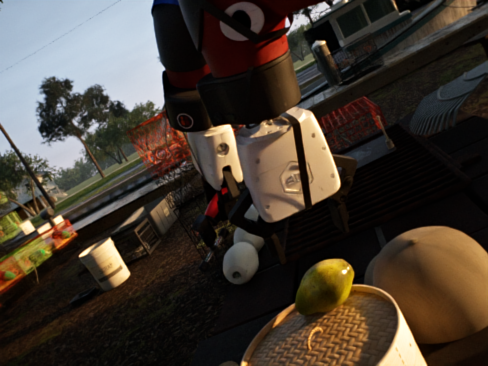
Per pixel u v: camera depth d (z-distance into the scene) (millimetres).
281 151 462
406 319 579
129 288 3469
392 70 6117
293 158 469
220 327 923
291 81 436
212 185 679
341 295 542
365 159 1398
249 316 902
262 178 469
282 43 421
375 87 6219
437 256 579
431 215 899
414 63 6049
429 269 570
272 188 475
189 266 3165
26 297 5489
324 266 555
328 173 488
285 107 435
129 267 4115
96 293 3863
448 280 555
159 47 559
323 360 483
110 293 3625
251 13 369
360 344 479
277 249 517
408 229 896
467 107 3226
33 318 4238
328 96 6381
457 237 607
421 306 562
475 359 512
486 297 551
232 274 1022
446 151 1176
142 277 3566
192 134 653
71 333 3163
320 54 7324
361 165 1361
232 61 410
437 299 554
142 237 4463
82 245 7144
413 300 567
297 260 1073
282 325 601
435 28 7915
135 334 2524
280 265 1056
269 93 424
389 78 6155
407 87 5161
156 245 4327
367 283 745
